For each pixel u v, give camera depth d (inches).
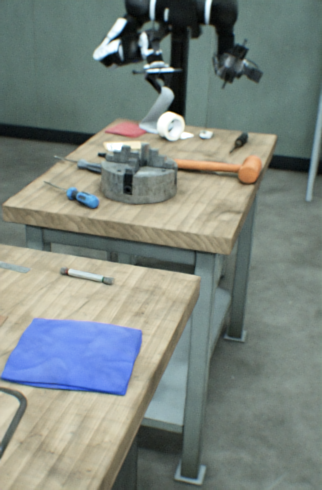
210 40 167.43
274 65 165.59
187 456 75.08
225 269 123.71
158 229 62.60
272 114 170.65
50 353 37.88
